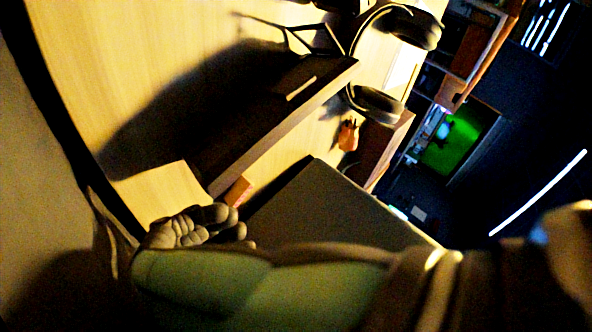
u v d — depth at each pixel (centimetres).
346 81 15.0
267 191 30.0
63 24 5.3
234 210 13.8
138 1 7.3
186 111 13.5
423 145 344.5
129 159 11.8
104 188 15.3
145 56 9.3
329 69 14.4
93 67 7.4
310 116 27.3
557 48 285.4
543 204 164.5
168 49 10.1
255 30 13.7
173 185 16.2
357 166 53.8
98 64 7.5
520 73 210.3
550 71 178.2
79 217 7.2
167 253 6.2
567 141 162.1
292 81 13.9
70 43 6.0
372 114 31.1
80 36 6.2
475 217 330.2
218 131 13.6
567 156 153.5
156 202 15.5
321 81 13.8
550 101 193.1
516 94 226.4
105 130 9.6
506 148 267.6
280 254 5.5
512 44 201.2
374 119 30.8
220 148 12.1
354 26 19.0
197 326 5.1
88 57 7.0
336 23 19.8
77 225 6.5
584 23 119.6
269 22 14.1
